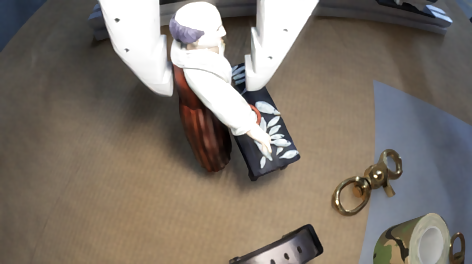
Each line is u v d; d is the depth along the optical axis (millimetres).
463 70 262
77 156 202
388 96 228
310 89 232
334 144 204
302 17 55
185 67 67
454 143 196
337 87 234
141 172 195
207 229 173
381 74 245
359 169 191
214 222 176
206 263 160
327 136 207
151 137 211
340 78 240
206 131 96
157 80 72
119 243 166
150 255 162
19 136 214
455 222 152
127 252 162
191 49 68
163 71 74
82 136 212
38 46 298
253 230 172
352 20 295
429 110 219
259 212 178
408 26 300
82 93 239
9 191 180
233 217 177
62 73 258
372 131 209
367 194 167
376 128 209
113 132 214
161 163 199
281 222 174
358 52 261
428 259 112
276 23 57
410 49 273
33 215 171
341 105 223
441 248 105
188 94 76
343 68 247
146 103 228
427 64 260
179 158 201
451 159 187
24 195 180
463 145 194
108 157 202
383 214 169
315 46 263
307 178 190
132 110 225
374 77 242
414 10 255
